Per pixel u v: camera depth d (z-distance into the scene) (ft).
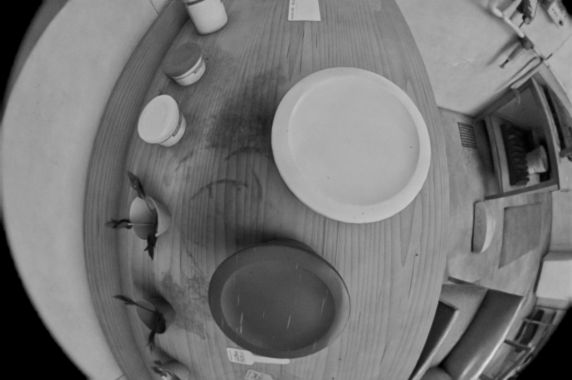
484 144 4.057
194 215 0.893
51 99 0.305
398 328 0.725
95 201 0.666
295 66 1.121
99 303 0.455
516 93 2.192
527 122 3.368
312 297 0.457
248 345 0.398
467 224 3.503
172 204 0.904
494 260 3.157
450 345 1.408
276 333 0.421
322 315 0.441
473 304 1.678
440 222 0.886
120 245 0.815
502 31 1.416
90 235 0.579
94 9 0.361
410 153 0.528
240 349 0.692
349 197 0.496
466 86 3.190
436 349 0.931
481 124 4.227
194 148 0.984
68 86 0.414
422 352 1.027
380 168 0.516
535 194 3.594
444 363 1.298
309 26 1.232
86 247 0.526
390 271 0.827
